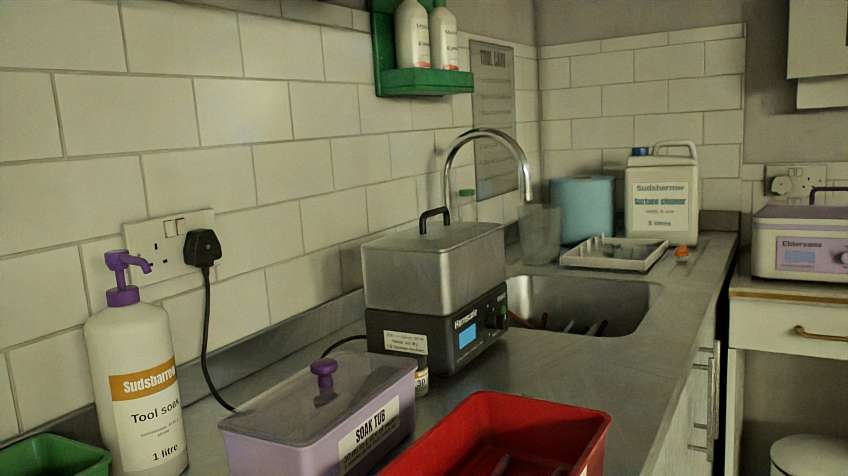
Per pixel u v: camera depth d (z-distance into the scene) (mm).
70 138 745
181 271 878
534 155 2107
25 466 690
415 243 925
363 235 1270
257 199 1012
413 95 1396
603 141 2044
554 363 973
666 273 1483
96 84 771
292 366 1029
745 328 1514
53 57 725
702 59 1859
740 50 1807
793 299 1435
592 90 2031
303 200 1108
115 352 660
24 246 705
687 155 1927
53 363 737
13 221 694
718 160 1888
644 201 1748
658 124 1952
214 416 863
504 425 711
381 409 709
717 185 1902
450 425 663
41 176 718
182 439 723
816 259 1460
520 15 1977
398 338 951
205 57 913
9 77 685
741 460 1965
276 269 1056
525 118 2024
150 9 832
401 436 756
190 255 873
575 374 927
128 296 682
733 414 1564
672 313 1175
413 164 1429
